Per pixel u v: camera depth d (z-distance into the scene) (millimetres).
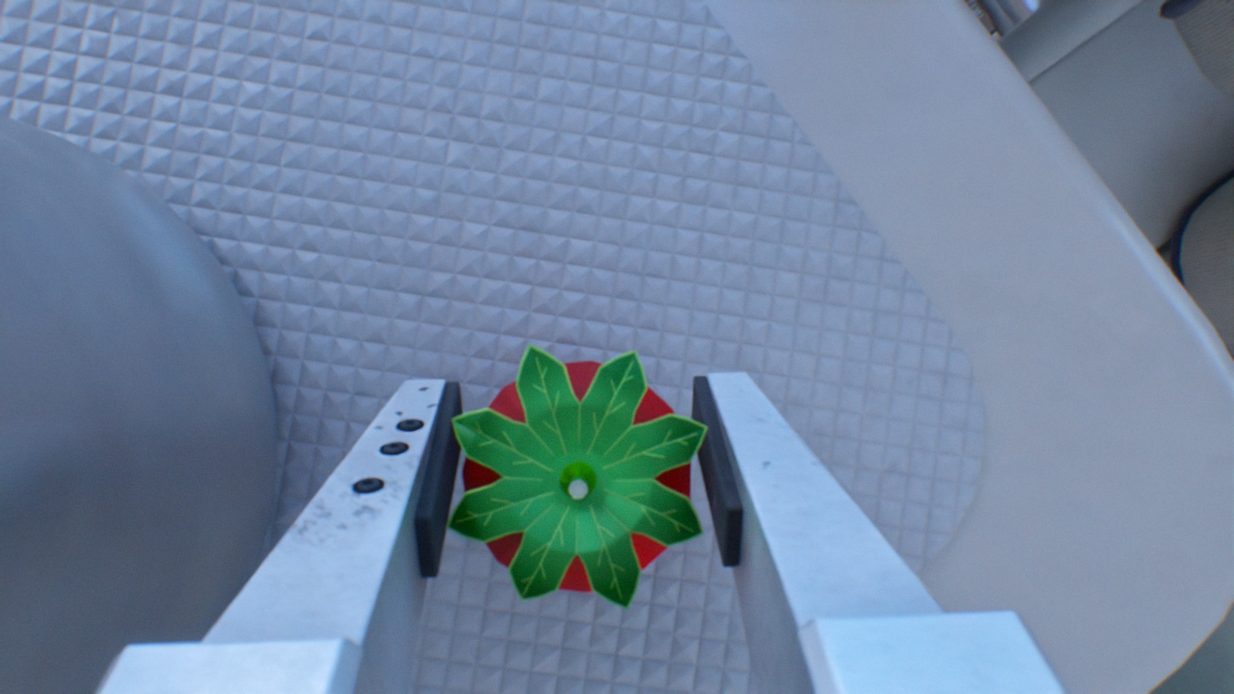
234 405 128
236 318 135
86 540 93
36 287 91
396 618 93
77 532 91
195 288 129
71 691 100
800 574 87
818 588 85
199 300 129
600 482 117
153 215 131
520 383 115
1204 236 364
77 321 96
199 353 124
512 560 113
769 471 106
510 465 114
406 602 99
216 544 125
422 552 106
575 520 116
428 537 105
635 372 116
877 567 88
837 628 75
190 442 117
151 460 106
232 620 81
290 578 87
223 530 126
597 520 115
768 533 94
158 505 108
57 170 121
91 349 97
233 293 139
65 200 111
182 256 130
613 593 114
